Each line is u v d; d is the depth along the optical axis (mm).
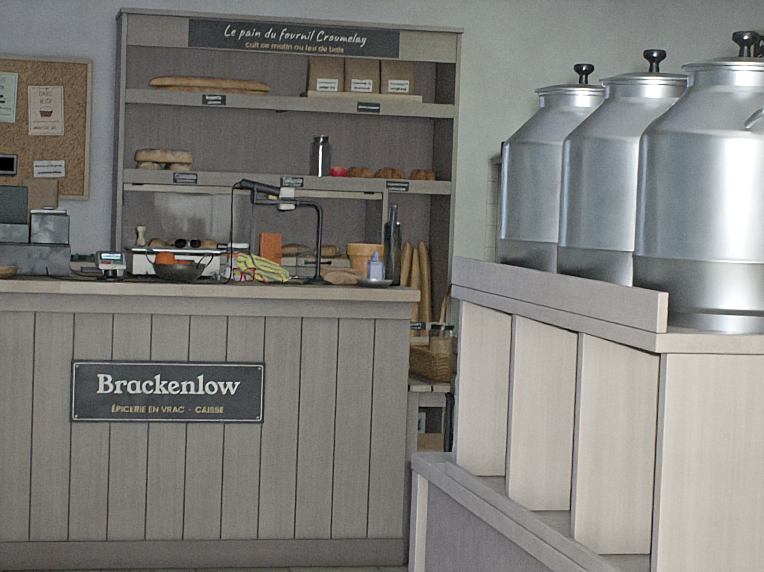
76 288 5223
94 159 7278
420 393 5578
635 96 2231
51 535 5313
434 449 5677
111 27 7259
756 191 1893
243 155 7389
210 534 5424
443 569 2782
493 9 7623
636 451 2149
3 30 7161
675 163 1933
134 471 5359
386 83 7288
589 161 2217
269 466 5453
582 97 2505
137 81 7269
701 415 1866
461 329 2696
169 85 7040
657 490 1871
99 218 7298
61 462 5306
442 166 7395
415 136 7552
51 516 5310
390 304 5486
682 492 1867
